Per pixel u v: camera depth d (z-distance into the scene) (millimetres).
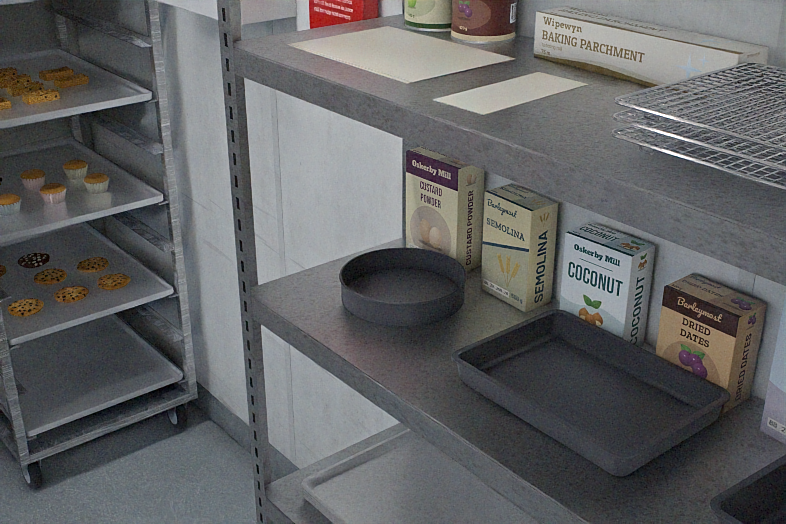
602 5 1426
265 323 1654
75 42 2998
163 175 2588
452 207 1692
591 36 1337
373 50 1456
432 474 1884
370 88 1278
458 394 1398
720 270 1392
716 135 1051
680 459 1261
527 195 1601
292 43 1497
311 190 2188
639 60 1286
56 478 2739
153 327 3167
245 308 1691
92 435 2696
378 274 1733
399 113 1215
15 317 2600
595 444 1221
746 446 1286
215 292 2727
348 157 2040
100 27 2620
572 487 1211
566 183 1028
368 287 1687
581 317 1518
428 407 1369
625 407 1361
